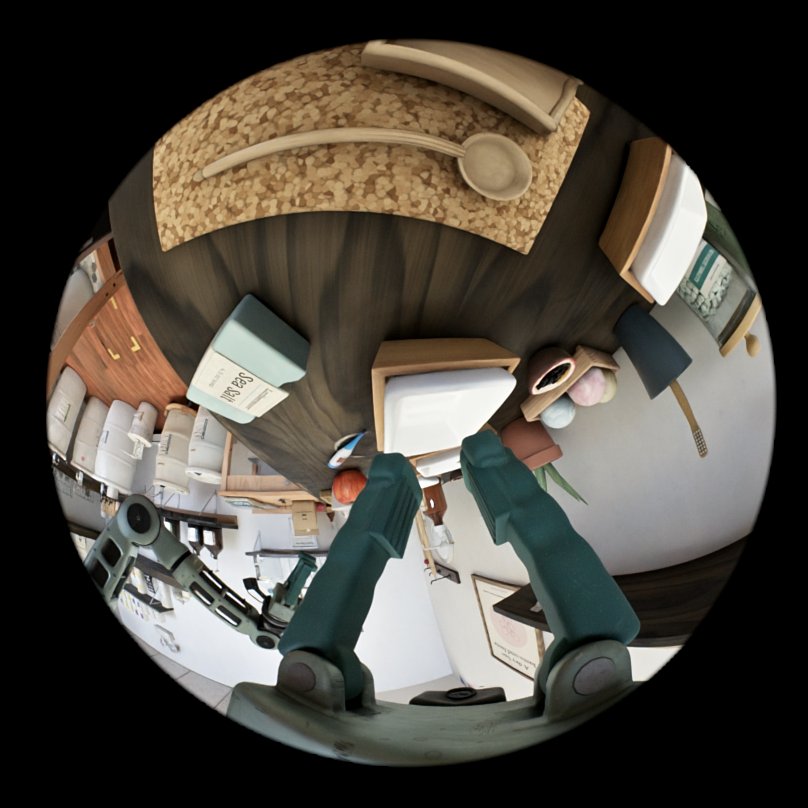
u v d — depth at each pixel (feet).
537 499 0.172
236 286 0.230
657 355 0.350
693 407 0.303
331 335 0.389
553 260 0.309
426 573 4.101
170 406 3.013
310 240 0.221
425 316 0.405
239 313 0.220
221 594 0.469
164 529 0.413
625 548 0.540
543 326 0.492
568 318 0.475
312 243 0.226
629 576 0.412
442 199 0.196
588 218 0.203
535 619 0.586
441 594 3.197
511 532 0.170
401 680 2.021
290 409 0.562
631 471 0.639
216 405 0.328
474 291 0.370
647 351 0.391
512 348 0.555
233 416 0.377
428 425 0.668
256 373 0.301
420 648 2.882
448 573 2.751
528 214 0.213
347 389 0.552
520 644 0.962
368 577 0.171
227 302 0.244
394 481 0.263
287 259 0.233
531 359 0.580
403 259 0.289
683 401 0.255
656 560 0.304
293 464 0.963
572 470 1.045
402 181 0.166
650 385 0.406
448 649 2.699
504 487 0.199
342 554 0.179
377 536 0.195
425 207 0.205
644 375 0.431
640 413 0.612
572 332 0.535
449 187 0.179
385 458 0.281
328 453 0.919
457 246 0.281
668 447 0.435
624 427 0.708
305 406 0.569
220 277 0.201
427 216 0.218
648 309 0.452
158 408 3.210
